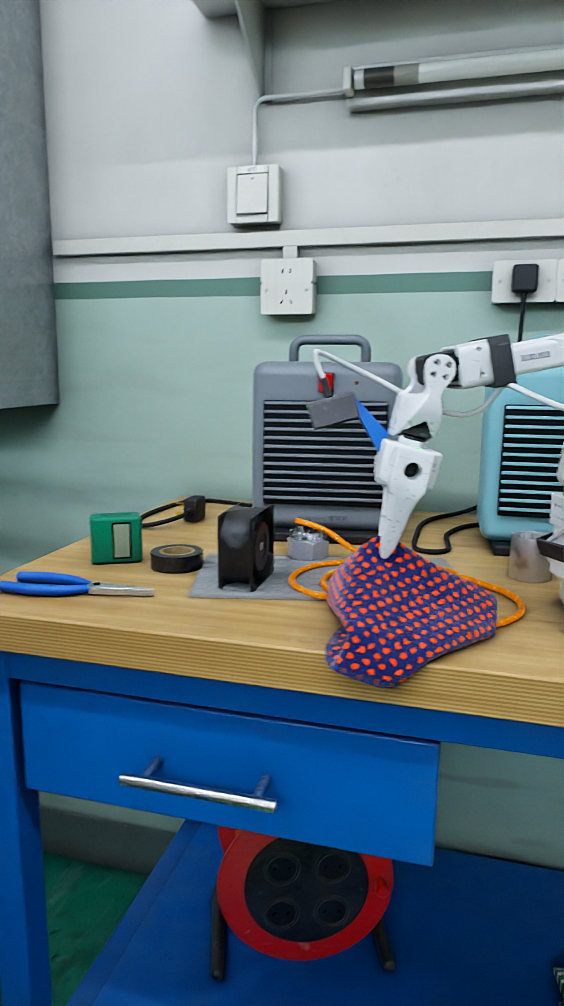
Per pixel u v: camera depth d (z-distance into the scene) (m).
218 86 1.147
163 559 0.804
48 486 1.377
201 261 1.209
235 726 0.658
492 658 0.579
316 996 0.950
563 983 0.944
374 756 0.624
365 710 0.616
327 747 0.636
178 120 1.175
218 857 1.216
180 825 1.441
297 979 0.976
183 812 0.692
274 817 0.664
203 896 1.127
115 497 1.341
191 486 1.293
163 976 0.979
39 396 1.270
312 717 0.632
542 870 1.191
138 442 1.306
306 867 0.931
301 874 0.933
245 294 1.199
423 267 1.113
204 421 1.262
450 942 1.041
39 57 1.210
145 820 1.463
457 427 1.144
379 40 1.070
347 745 0.630
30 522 1.404
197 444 1.274
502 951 1.026
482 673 0.556
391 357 1.152
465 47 1.040
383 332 1.148
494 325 1.100
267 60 1.115
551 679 0.543
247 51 1.125
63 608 0.689
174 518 1.025
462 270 1.098
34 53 1.196
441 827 1.283
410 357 1.144
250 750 0.658
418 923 1.076
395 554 0.615
